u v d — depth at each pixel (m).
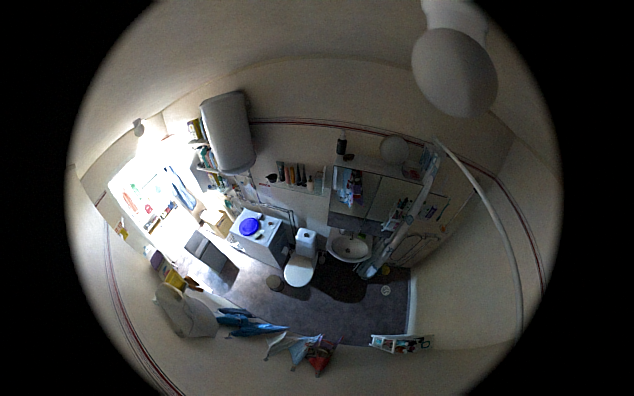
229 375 0.141
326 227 1.697
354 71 0.611
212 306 0.826
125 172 1.213
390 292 1.698
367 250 1.382
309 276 1.586
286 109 0.893
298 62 0.643
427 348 0.557
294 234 2.061
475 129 0.485
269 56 0.558
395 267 1.984
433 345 0.553
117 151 0.542
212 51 0.253
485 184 0.651
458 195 0.853
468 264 0.727
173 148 1.558
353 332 1.311
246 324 0.777
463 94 0.075
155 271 0.504
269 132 1.057
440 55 0.064
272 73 0.721
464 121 0.506
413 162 0.856
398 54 0.350
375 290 1.758
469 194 0.792
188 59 0.217
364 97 0.704
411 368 0.286
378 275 1.805
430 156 0.664
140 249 1.037
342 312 1.552
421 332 0.867
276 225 1.668
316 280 1.927
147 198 2.081
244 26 0.165
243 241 1.633
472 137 0.532
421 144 0.759
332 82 0.694
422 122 0.665
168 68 0.184
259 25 0.181
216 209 2.144
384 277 1.897
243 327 0.697
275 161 1.245
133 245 0.901
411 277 1.739
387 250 1.247
